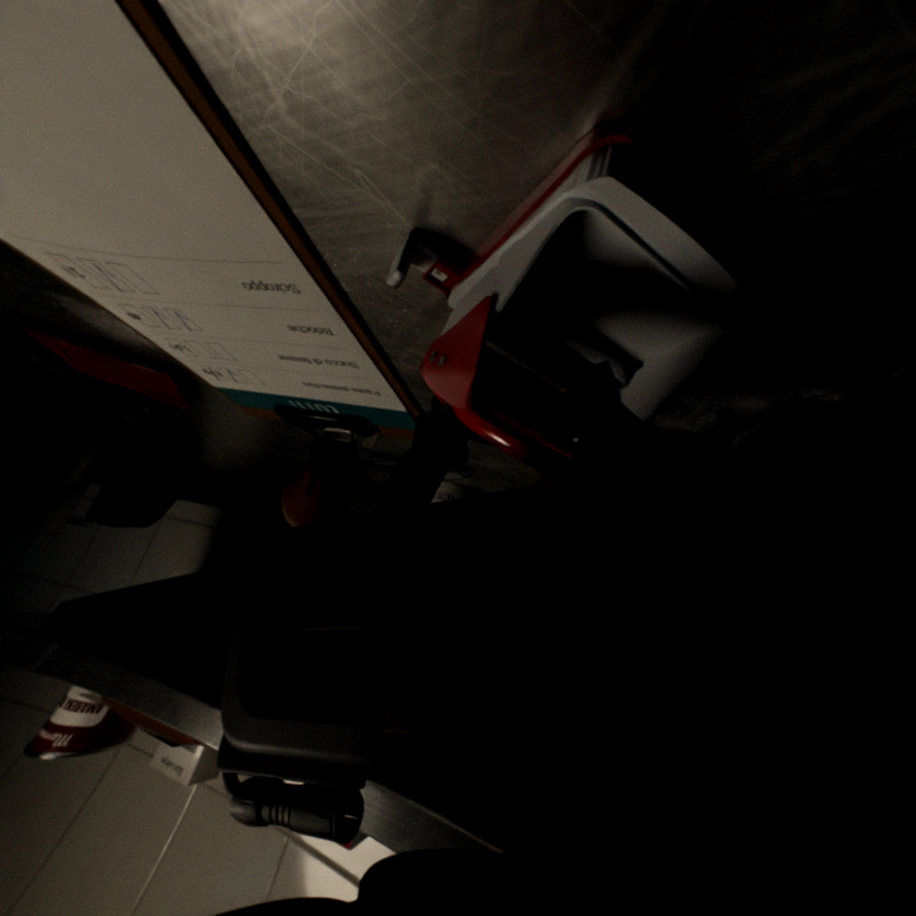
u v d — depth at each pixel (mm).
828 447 100
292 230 230
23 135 236
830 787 74
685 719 89
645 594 104
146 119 200
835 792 74
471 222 201
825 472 98
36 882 840
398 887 107
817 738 81
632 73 142
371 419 432
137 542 1086
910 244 175
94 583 1088
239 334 344
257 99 180
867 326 204
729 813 75
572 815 448
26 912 827
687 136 152
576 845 385
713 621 98
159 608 805
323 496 614
